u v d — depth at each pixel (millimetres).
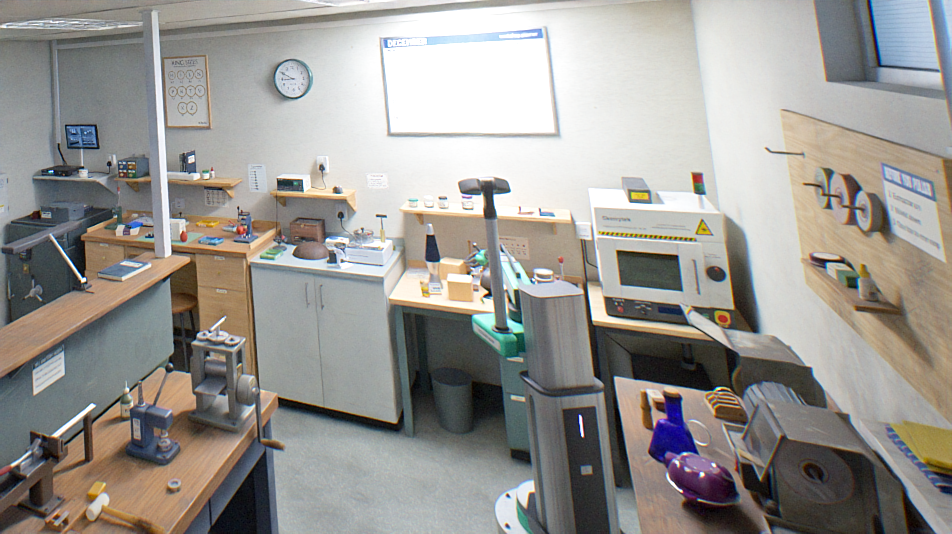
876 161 1586
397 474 3318
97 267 4764
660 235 3132
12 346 2212
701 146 3503
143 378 2934
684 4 3574
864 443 1556
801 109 2107
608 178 3709
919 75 1569
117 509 2040
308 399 3905
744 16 2606
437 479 3262
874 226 1586
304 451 3558
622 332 3149
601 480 2617
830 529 1631
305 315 3943
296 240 4401
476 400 3962
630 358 3612
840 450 1630
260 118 4832
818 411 1637
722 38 2983
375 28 4433
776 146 2400
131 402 2564
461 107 4116
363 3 3660
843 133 1755
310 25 4646
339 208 4451
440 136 4182
